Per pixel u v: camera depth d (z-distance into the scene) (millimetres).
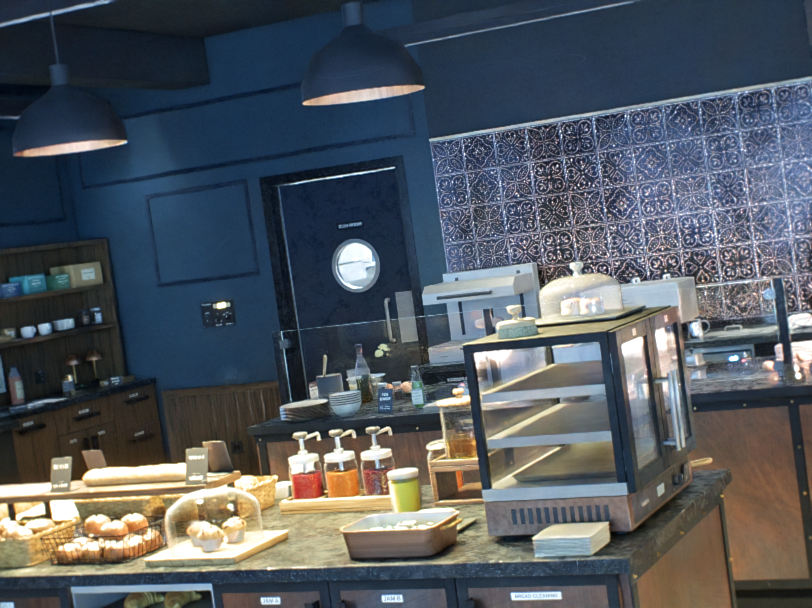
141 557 4219
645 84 8707
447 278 9163
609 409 3643
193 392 10222
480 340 3836
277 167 9780
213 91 9924
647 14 8660
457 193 9273
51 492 4639
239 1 8649
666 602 3743
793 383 5876
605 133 8840
